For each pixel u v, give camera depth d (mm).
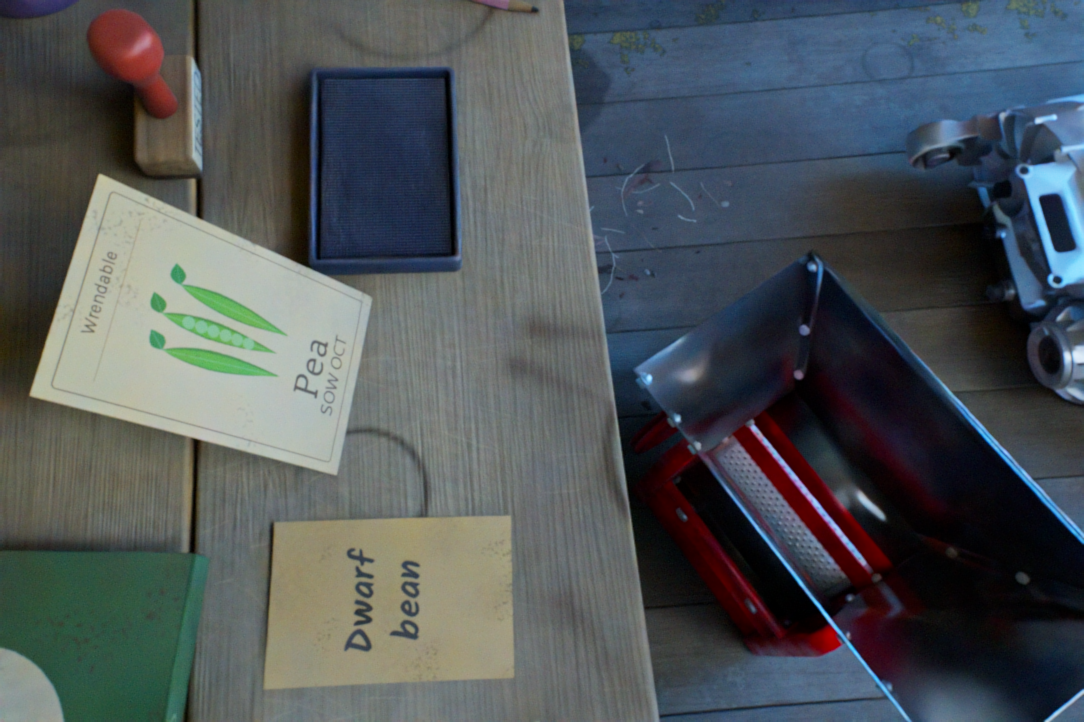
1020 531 906
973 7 1677
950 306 1504
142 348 343
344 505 395
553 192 447
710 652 1315
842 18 1663
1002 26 1667
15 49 458
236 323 371
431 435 406
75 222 432
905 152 1589
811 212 1541
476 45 471
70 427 402
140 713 350
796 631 1121
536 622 384
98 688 352
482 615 381
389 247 422
